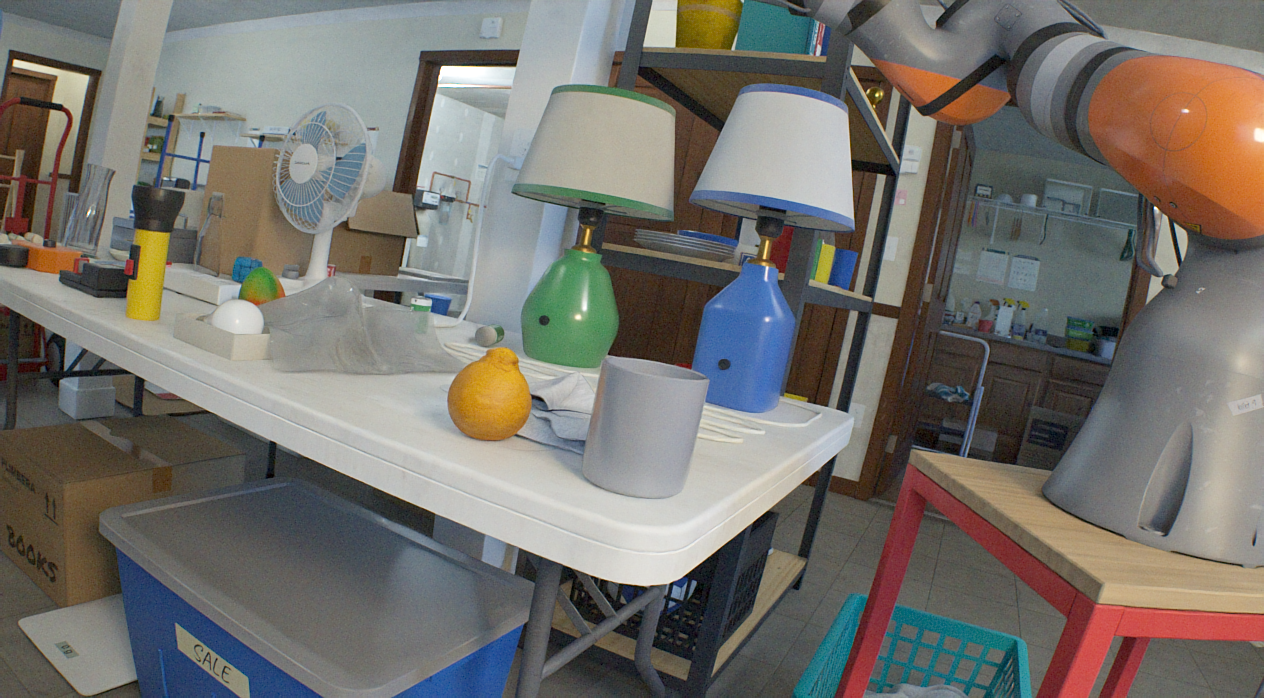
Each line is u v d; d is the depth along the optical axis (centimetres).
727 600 136.0
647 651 107.1
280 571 94.8
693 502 54.8
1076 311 524.5
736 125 95.6
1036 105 73.3
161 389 287.0
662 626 149.2
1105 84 61.4
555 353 109.9
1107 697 79.7
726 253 151.1
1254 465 48.9
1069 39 69.9
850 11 85.0
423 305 114.6
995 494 61.7
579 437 63.8
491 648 97.5
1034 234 536.9
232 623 79.0
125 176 231.6
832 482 339.9
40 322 86.0
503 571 110.2
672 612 166.9
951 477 66.5
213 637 85.1
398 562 106.5
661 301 378.6
